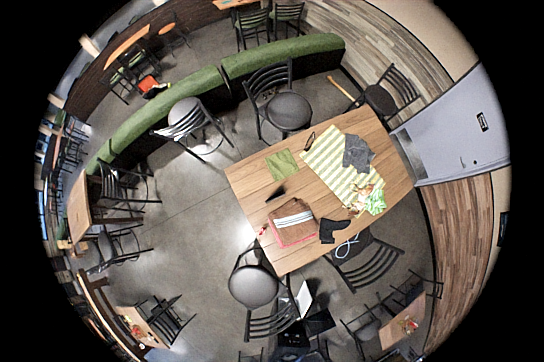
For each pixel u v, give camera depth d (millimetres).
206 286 1689
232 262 1753
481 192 599
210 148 1997
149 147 1831
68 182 1985
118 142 1386
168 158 1988
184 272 1719
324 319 1061
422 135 1481
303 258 793
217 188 1908
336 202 841
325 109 2073
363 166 822
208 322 1571
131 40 1360
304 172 871
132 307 917
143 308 1542
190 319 1419
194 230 1822
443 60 553
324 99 2103
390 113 1255
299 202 821
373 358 1211
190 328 1527
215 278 1713
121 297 1538
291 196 851
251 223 829
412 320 778
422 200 1755
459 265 893
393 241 1744
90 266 1596
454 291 816
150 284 1658
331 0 1184
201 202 1881
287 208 809
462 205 955
